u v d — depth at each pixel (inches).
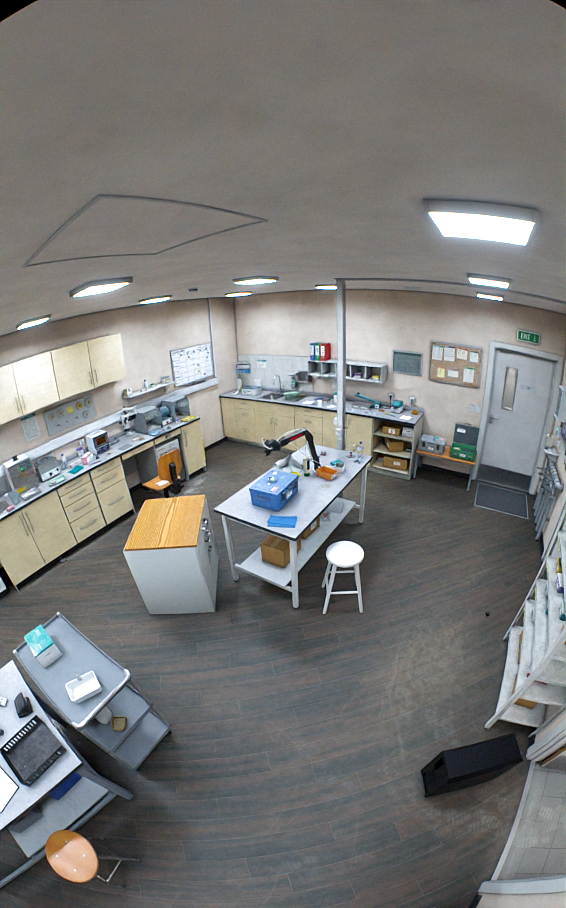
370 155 15.99
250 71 6.65
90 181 14.48
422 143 12.96
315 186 23.14
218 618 112.01
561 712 51.84
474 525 151.62
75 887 22.89
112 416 167.18
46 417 134.39
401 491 183.04
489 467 185.30
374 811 52.60
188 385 212.55
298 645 101.67
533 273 49.22
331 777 62.45
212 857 41.60
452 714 73.95
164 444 182.42
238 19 3.04
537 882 14.37
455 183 18.46
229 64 5.94
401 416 184.00
